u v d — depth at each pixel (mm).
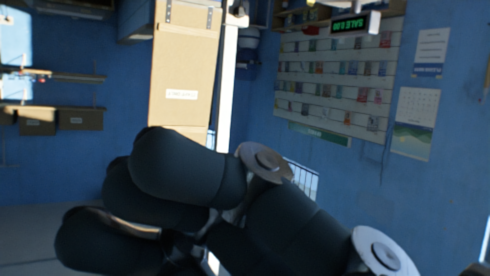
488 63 1792
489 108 1842
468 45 1943
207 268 97
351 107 2752
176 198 74
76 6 2917
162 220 85
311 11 3155
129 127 3893
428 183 2163
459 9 1989
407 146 2298
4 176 3454
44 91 3463
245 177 77
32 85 3408
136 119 3909
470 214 1930
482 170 1873
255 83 4309
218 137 1176
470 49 1933
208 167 73
